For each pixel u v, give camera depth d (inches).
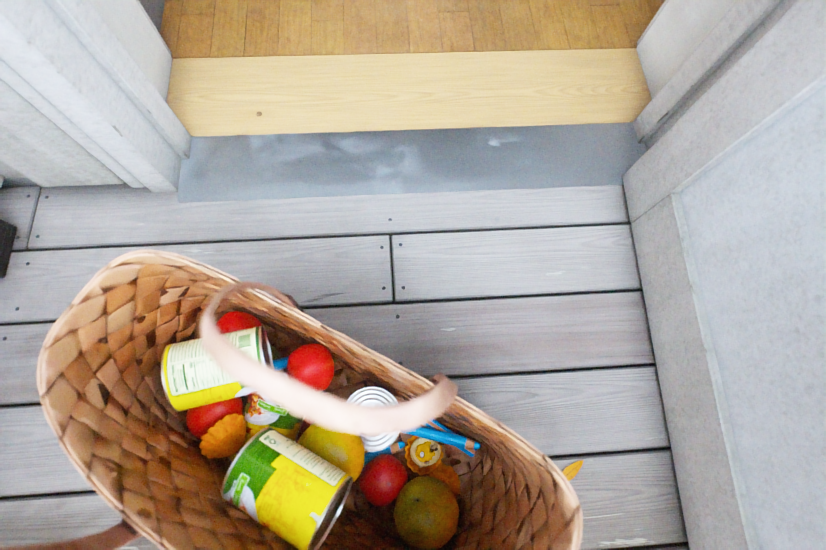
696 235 22.32
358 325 25.46
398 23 33.20
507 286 26.55
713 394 20.38
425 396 8.09
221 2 33.27
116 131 21.63
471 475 22.61
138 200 27.57
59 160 23.55
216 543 12.79
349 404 6.77
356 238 27.26
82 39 19.05
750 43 21.28
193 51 31.62
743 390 19.17
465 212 28.11
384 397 20.26
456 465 22.92
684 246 22.70
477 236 27.58
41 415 23.22
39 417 23.18
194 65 31.21
